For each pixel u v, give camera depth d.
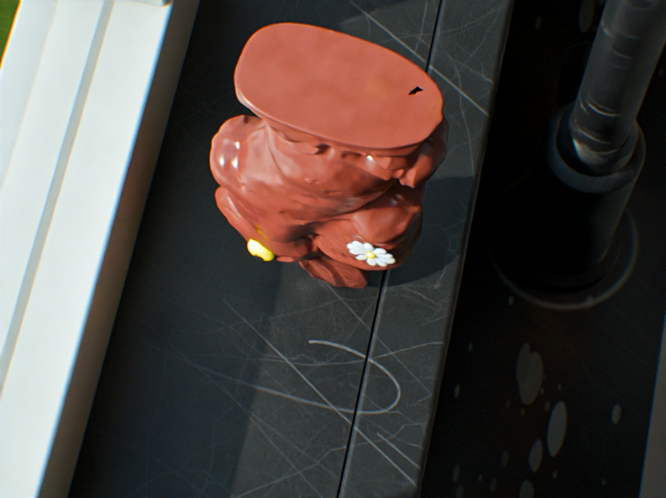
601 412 0.790
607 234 0.771
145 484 0.617
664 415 1.052
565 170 0.714
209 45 0.682
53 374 0.580
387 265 0.568
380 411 0.626
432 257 0.648
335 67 0.490
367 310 0.641
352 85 0.487
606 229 0.761
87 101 0.617
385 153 0.484
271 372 0.632
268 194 0.542
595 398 0.793
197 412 0.626
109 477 0.618
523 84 0.852
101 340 0.620
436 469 0.781
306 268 0.626
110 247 0.604
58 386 0.578
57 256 0.595
